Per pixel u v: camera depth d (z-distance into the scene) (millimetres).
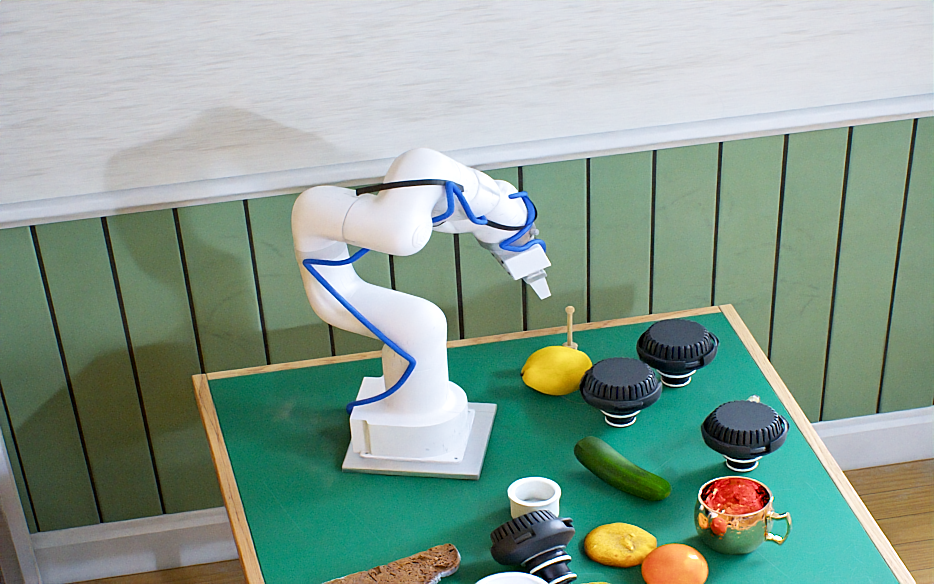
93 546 3710
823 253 3596
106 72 3078
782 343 3724
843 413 3878
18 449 3541
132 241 3290
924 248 3634
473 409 3087
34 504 3633
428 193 2721
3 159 3146
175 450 3612
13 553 3534
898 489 3915
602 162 3366
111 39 3042
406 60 3167
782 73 3323
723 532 2779
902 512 3862
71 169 3182
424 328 2853
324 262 2795
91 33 3029
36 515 3654
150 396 3517
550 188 3381
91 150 3166
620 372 3008
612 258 3509
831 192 3506
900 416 3907
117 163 3191
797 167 3454
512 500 2870
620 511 2910
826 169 3469
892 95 3397
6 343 3379
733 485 2840
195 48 3080
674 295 3594
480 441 3024
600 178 3388
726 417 2917
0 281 3292
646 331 3096
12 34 3004
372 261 3412
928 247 3634
